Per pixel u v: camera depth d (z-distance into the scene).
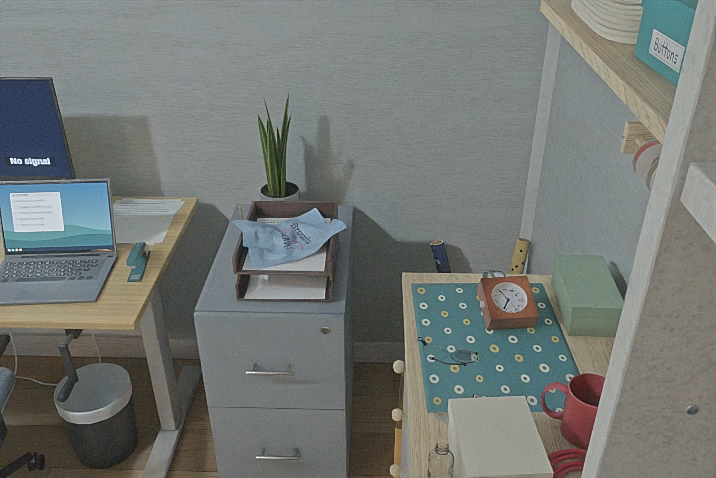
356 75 2.070
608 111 1.570
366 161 2.217
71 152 2.236
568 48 1.910
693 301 0.303
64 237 1.902
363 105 2.119
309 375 1.856
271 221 1.991
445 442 0.999
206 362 1.844
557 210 2.003
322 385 1.873
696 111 0.258
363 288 2.478
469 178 2.236
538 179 2.229
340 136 2.175
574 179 1.834
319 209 2.013
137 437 2.285
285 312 1.773
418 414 1.184
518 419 1.058
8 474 2.066
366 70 2.061
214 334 1.793
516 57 2.026
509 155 2.189
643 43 0.887
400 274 2.441
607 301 1.343
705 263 0.292
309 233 1.901
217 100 2.126
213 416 1.949
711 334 0.312
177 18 2.000
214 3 1.975
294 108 2.131
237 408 1.929
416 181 2.248
